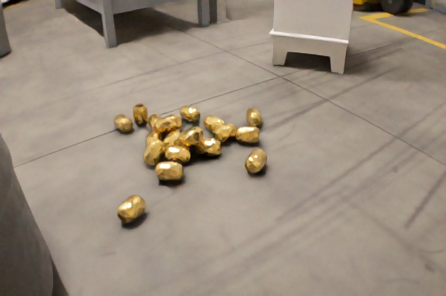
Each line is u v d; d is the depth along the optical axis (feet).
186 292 2.053
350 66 4.849
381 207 2.602
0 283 1.364
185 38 5.865
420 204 2.605
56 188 2.817
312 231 2.437
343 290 2.031
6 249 1.433
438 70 4.863
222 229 2.471
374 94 4.145
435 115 3.746
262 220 2.536
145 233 2.439
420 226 2.417
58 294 1.992
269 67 4.786
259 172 2.978
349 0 4.046
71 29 6.763
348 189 2.782
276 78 4.492
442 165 2.998
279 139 3.371
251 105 3.916
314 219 2.530
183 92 4.198
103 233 2.430
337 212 2.579
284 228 2.469
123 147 3.294
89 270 2.162
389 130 3.487
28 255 1.641
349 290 2.028
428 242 2.287
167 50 5.402
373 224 2.465
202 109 3.856
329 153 3.180
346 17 4.170
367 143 3.302
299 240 2.375
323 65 4.859
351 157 3.126
